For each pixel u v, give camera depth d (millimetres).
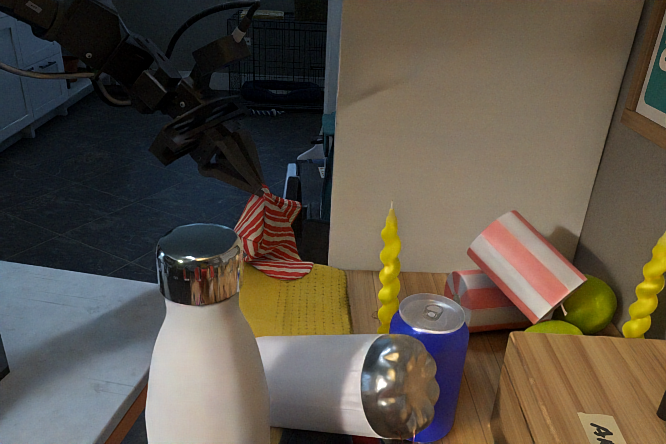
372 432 388
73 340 646
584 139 719
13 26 3255
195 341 291
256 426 320
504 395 490
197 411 297
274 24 4664
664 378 442
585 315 627
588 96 695
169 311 293
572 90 692
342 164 729
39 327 664
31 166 3143
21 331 656
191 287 276
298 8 4101
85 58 611
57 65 3810
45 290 731
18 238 2426
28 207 2693
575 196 753
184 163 3296
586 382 433
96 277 763
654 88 599
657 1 593
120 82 657
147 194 2887
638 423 398
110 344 642
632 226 659
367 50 667
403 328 467
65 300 713
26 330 658
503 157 728
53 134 3633
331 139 1365
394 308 543
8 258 2280
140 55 645
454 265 797
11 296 716
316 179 1674
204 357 292
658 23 592
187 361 292
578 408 408
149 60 656
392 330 478
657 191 614
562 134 716
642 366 453
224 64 593
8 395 568
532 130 713
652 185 624
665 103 580
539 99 696
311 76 4852
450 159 728
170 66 651
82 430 532
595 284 637
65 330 661
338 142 716
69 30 580
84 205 2740
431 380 409
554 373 440
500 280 591
